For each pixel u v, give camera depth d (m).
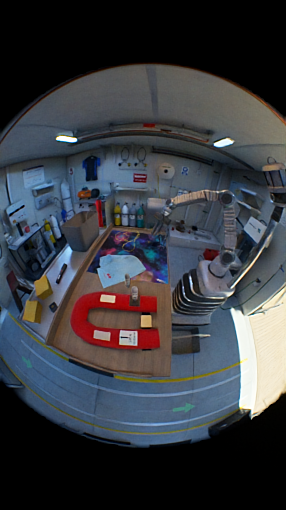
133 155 1.711
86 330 0.351
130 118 0.521
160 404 0.396
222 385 0.470
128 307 0.474
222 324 1.174
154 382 0.638
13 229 0.916
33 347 0.538
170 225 2.725
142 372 0.278
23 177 0.749
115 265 0.682
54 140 0.542
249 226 1.087
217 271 0.746
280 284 0.697
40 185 1.196
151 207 2.075
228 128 0.343
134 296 0.436
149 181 2.137
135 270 0.690
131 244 0.894
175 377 0.683
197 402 0.354
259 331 0.945
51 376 0.366
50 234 1.801
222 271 0.723
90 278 0.606
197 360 0.830
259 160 0.560
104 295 0.494
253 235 1.012
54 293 0.504
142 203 2.499
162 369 0.292
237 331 1.050
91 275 0.624
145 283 0.631
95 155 1.687
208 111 0.232
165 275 0.687
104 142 1.246
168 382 0.636
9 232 0.833
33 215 1.348
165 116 0.461
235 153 0.793
